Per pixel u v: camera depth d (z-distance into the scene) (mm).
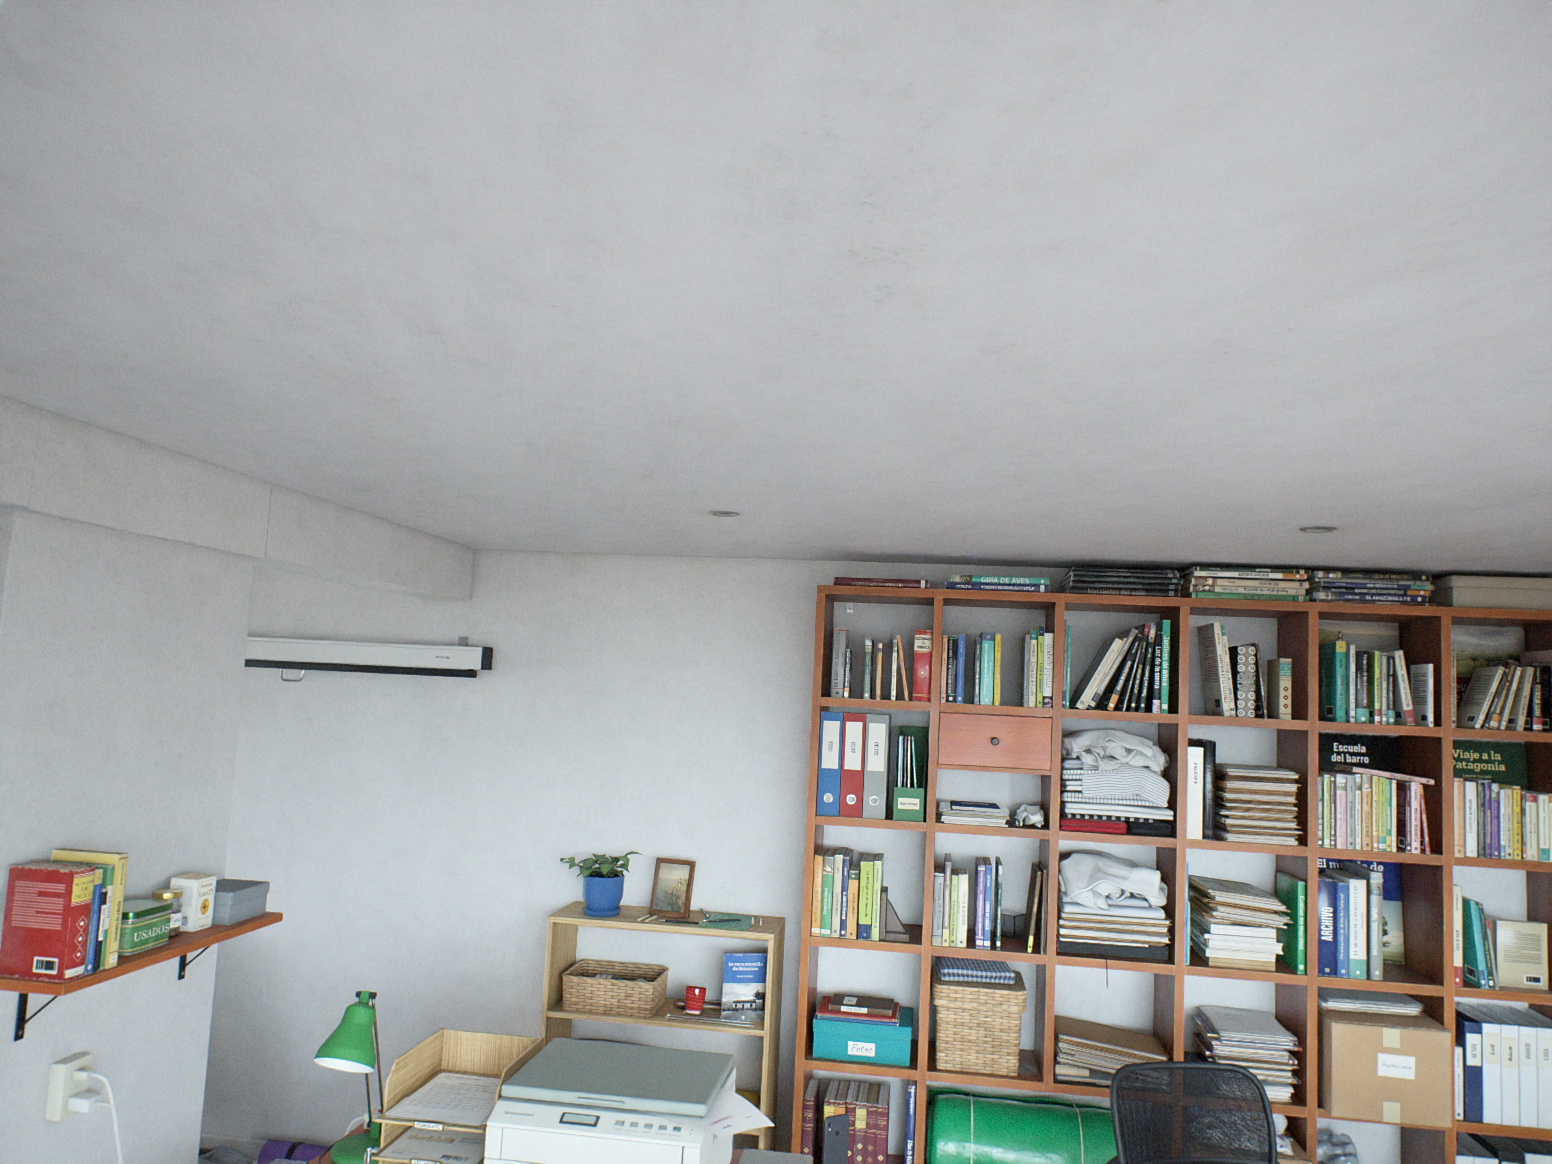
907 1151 3631
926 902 3690
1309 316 1386
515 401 2005
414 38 873
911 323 1483
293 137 1046
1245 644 3769
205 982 2881
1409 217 1100
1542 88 867
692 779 4177
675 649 4236
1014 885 3985
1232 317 1402
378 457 2593
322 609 4443
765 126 983
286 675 4435
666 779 4190
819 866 3768
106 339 1740
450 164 1086
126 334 1708
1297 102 903
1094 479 2448
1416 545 3149
